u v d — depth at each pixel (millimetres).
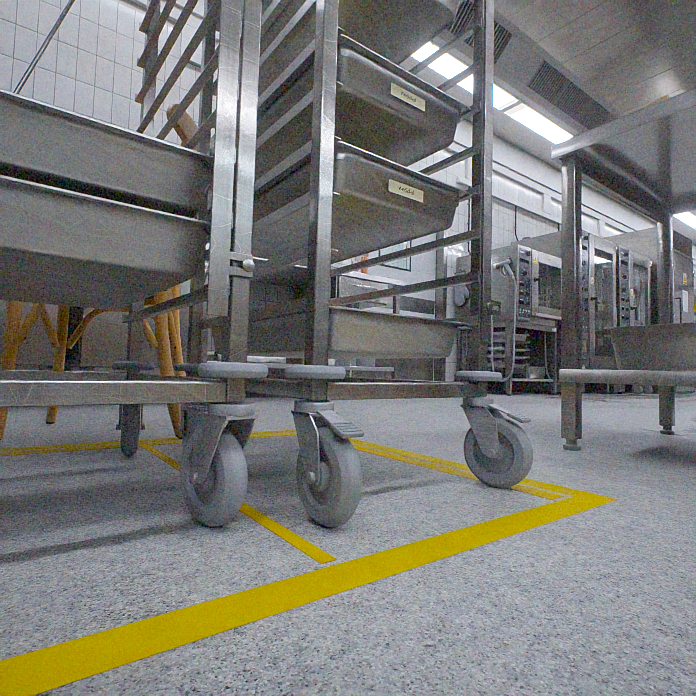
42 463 892
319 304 621
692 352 1130
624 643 343
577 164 1269
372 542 530
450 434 1480
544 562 487
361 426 1625
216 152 535
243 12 571
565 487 815
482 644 336
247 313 561
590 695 286
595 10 3836
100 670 295
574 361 1231
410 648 329
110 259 501
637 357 1230
